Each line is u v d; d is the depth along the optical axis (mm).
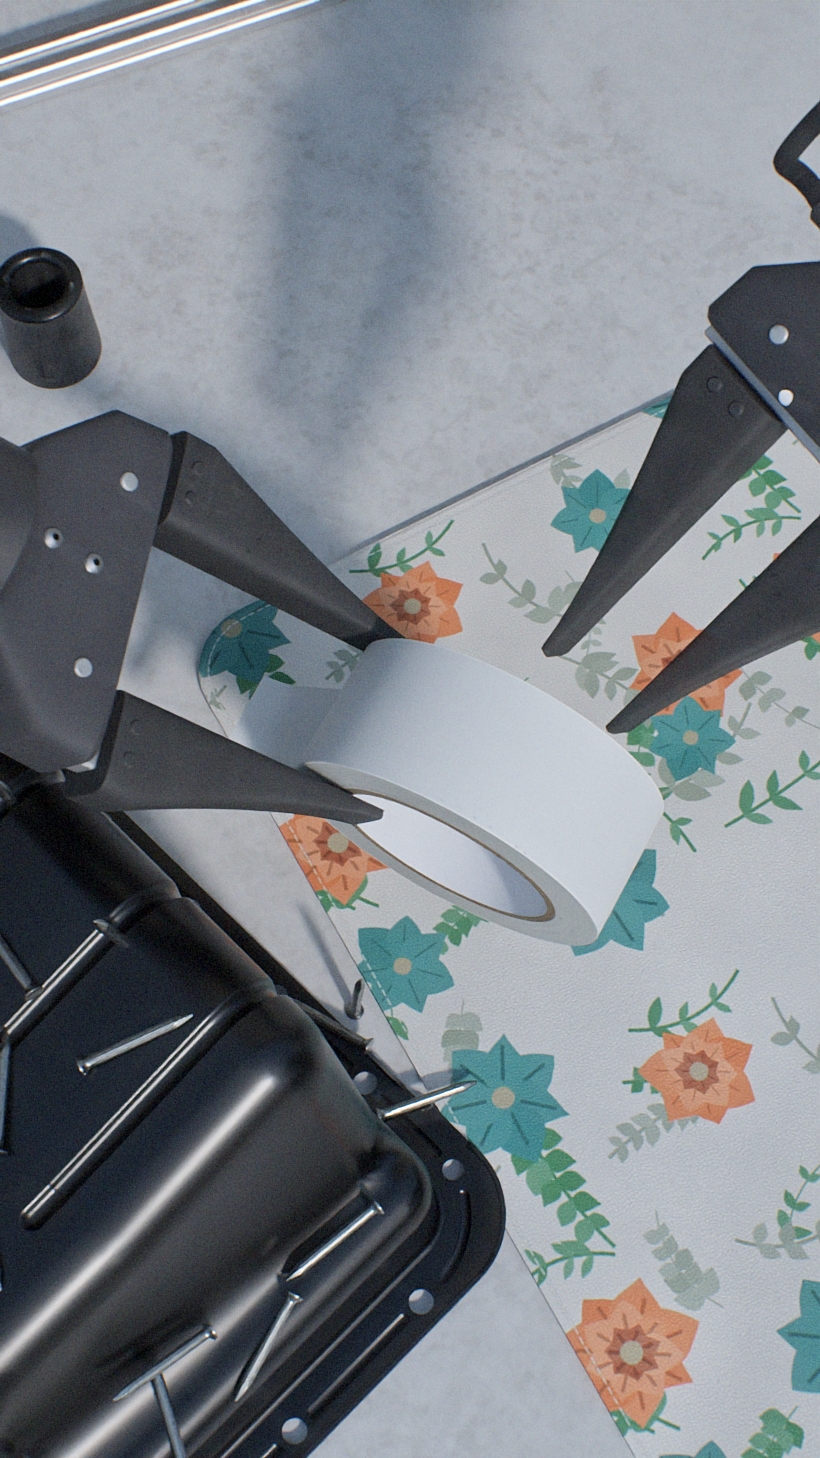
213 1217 754
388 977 879
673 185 1027
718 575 946
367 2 1068
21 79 1028
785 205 1022
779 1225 841
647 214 1021
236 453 974
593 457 968
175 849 904
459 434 977
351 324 999
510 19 1064
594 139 1037
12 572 648
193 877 900
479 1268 834
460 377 988
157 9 1042
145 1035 742
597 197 1024
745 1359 823
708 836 901
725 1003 874
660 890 892
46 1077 748
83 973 756
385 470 971
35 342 957
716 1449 810
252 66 1054
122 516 684
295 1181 773
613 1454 814
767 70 1051
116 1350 760
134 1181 737
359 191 1027
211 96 1048
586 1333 826
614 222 1019
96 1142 743
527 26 1062
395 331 998
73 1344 742
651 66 1053
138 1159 738
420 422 980
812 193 689
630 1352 824
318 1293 783
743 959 881
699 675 713
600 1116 857
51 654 661
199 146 1037
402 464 972
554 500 960
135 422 695
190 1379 771
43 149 1037
